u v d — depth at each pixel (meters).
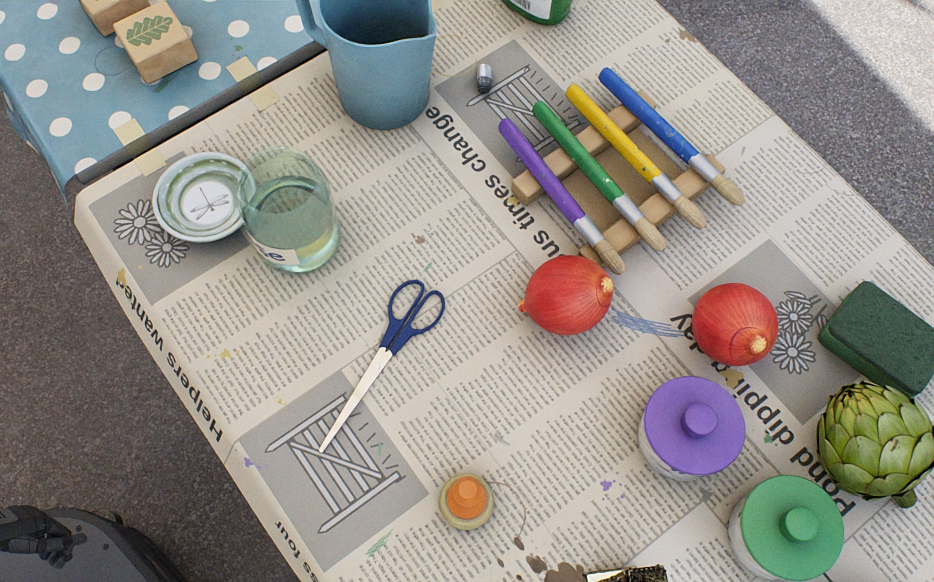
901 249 0.808
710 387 0.695
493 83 0.880
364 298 0.781
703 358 0.761
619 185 0.826
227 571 1.355
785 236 0.812
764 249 0.806
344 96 0.827
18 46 0.895
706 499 0.711
